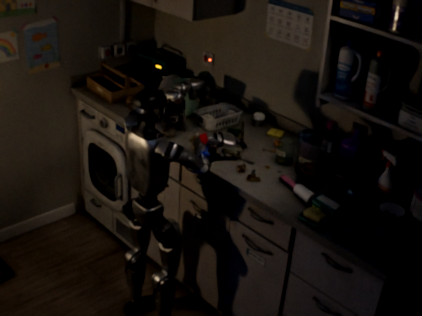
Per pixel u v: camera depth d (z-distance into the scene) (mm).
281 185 2626
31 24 3166
